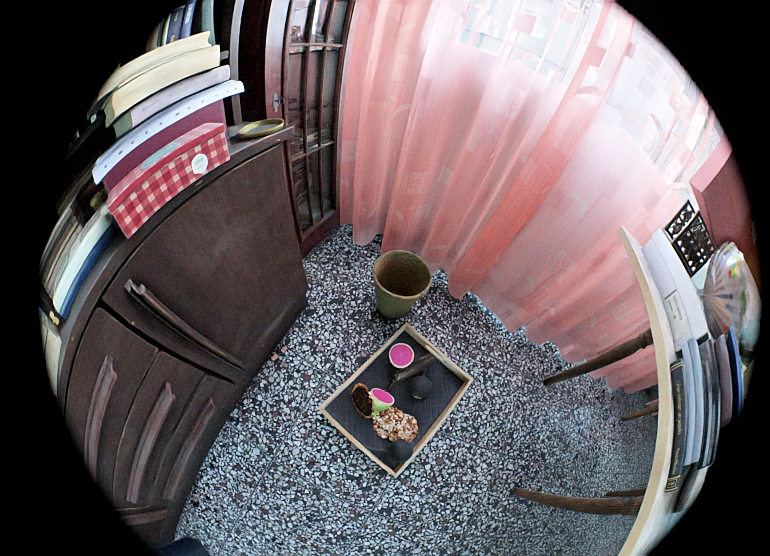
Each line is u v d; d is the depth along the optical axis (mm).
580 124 303
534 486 607
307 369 758
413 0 215
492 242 718
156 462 184
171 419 268
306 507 472
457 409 781
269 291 542
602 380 962
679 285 193
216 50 94
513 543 430
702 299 187
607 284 564
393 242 987
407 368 778
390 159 785
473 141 533
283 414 647
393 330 916
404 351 777
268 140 283
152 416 201
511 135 516
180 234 223
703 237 139
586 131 348
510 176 586
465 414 774
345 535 434
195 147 159
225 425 555
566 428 777
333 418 676
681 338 163
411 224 929
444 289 1082
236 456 505
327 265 1024
